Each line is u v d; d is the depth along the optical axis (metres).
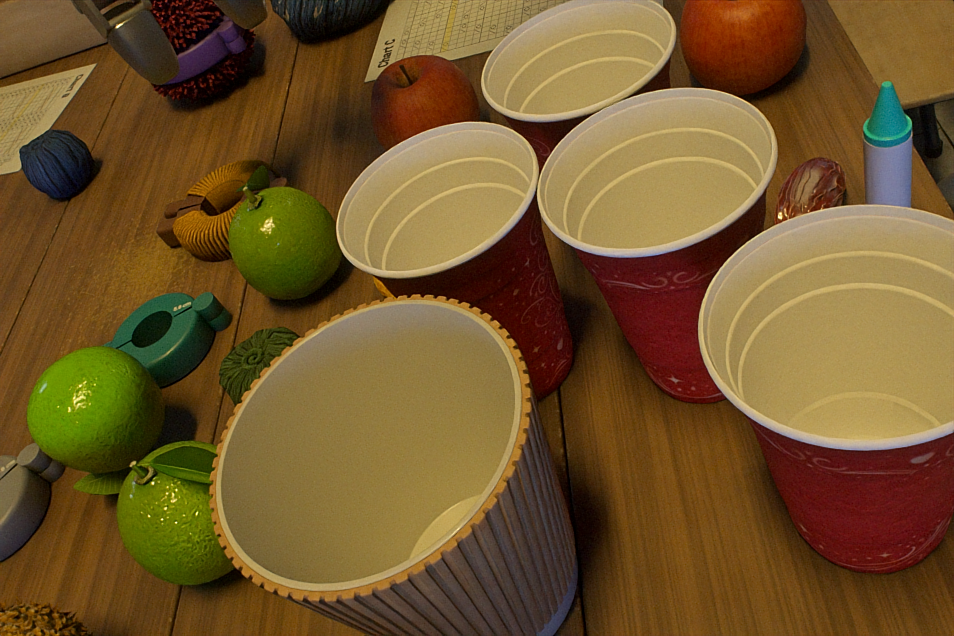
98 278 0.563
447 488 0.346
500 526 0.230
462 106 0.480
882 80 0.842
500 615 0.265
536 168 0.304
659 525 0.320
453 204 0.360
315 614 0.347
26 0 0.789
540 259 0.326
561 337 0.362
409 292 0.310
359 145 0.556
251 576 0.234
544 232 0.444
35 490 0.435
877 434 0.304
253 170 0.539
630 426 0.352
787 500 0.270
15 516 0.422
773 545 0.301
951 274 0.235
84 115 0.735
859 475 0.220
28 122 0.764
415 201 0.354
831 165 0.376
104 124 0.711
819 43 0.463
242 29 0.650
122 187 0.630
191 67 0.630
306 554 0.283
